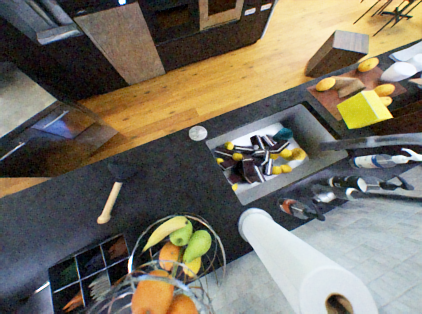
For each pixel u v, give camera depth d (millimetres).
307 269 186
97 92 1671
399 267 232
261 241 299
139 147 545
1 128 750
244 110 593
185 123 1547
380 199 303
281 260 225
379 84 625
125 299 393
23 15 996
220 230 446
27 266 423
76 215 468
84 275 351
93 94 1675
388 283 218
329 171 503
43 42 1044
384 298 203
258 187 658
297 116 691
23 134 811
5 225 461
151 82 1748
